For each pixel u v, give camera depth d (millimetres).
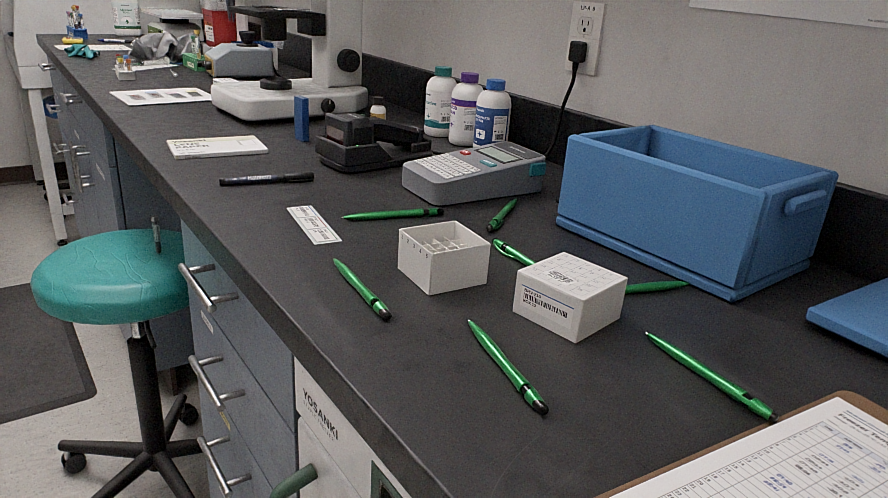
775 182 765
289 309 595
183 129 1193
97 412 1795
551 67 1144
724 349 581
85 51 1905
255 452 872
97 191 1853
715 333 608
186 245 995
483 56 1293
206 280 927
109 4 2557
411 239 654
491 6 1246
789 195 654
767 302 678
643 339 588
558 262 627
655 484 407
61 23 2486
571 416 475
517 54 1210
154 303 1195
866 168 756
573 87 1110
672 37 935
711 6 874
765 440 455
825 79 775
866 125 747
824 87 777
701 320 630
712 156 823
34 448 1648
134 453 1501
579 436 455
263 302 635
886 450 453
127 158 1572
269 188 912
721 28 871
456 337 569
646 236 734
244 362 840
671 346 561
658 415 484
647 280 709
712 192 658
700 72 909
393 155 1064
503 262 728
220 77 1704
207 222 778
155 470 1502
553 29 1124
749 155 784
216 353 959
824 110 782
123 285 1183
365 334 563
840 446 454
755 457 437
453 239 718
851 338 591
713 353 573
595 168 775
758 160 776
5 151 3394
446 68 1230
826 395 523
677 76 940
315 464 658
